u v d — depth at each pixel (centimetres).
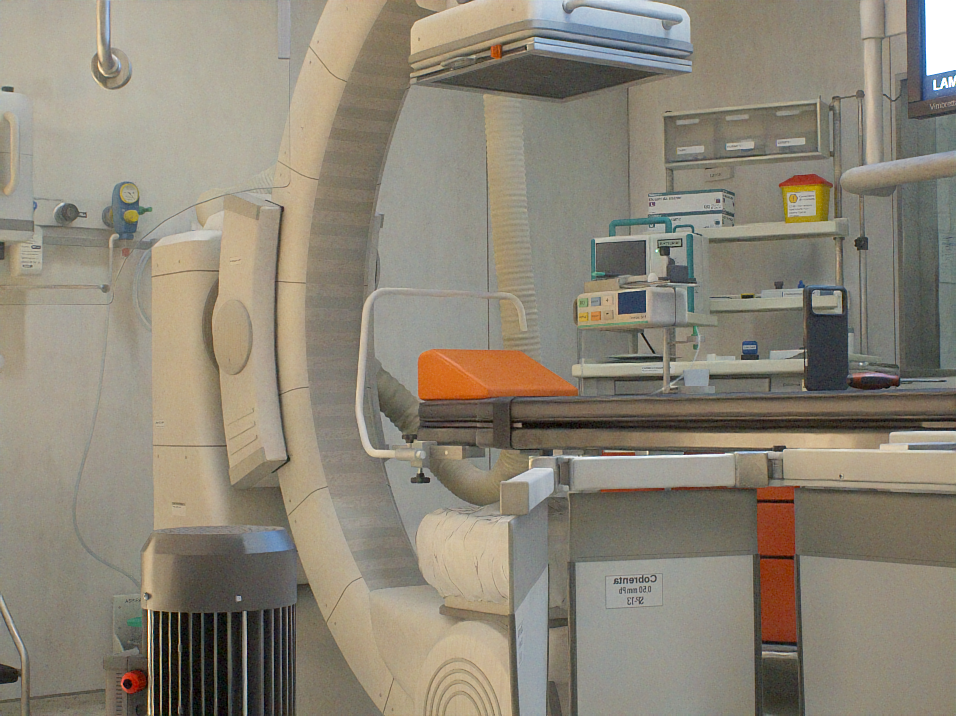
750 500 219.6
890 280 532.8
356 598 368.5
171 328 419.2
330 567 376.4
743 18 585.4
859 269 518.0
